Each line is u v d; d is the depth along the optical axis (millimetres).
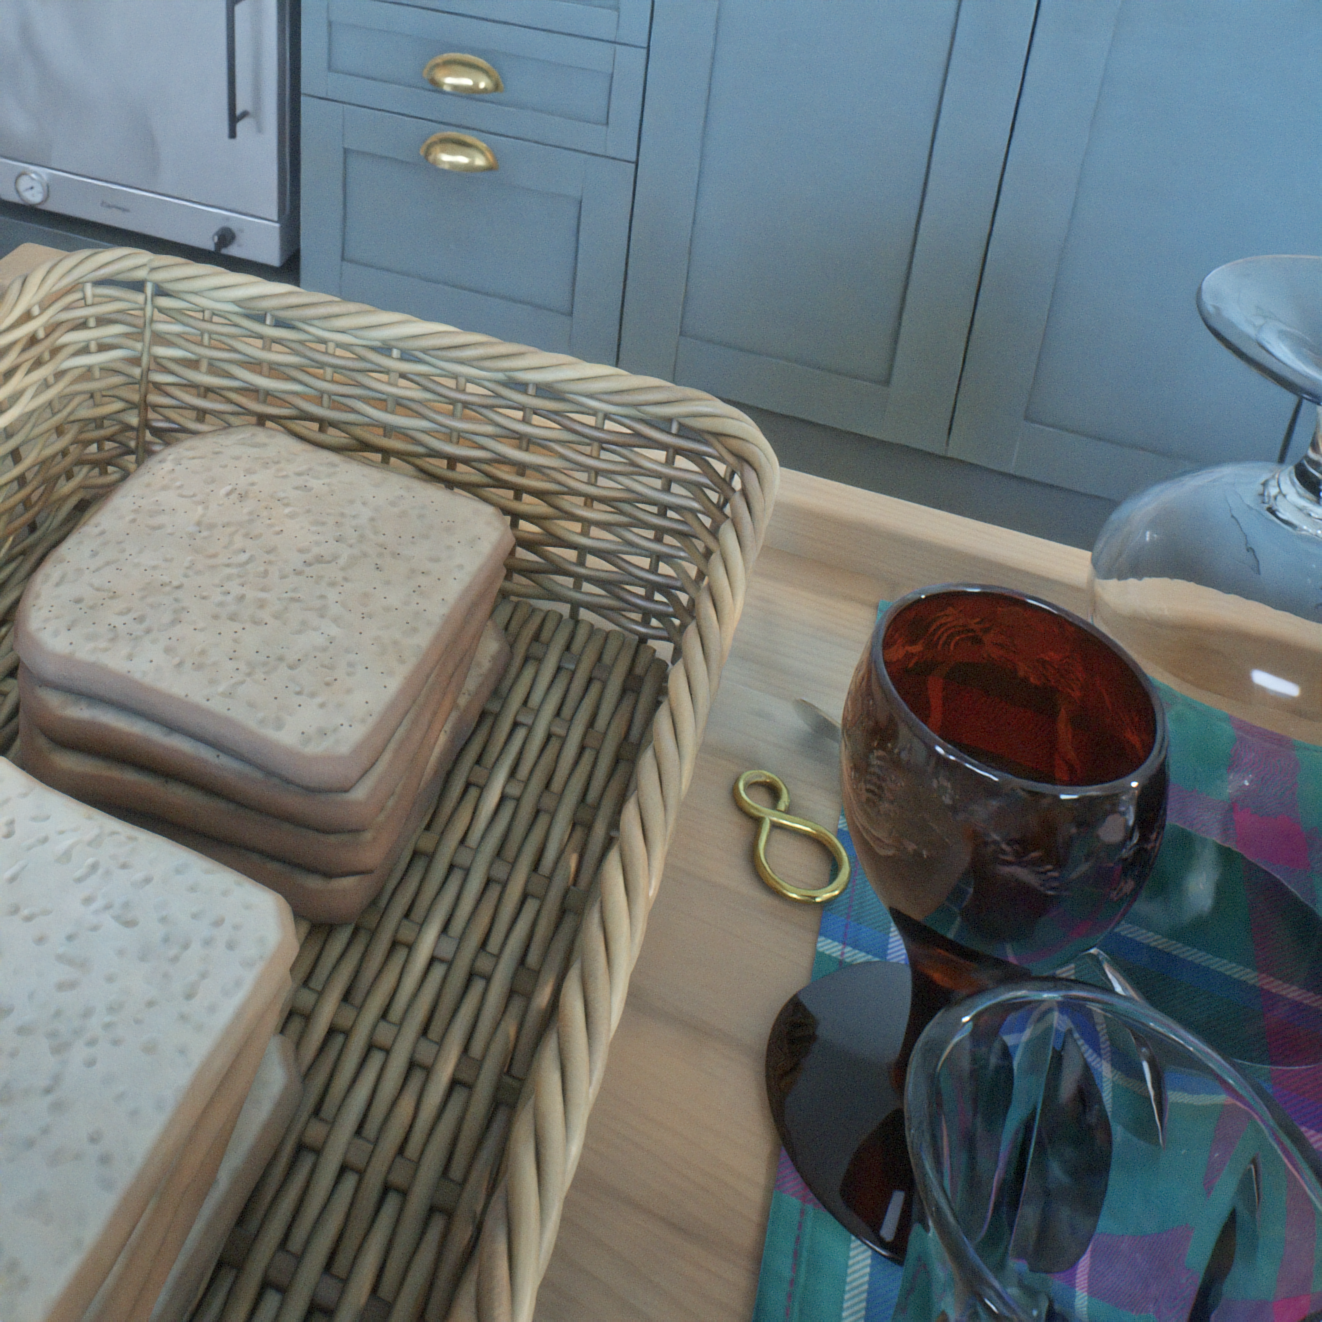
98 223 2189
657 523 476
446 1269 325
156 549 432
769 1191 348
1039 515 1825
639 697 465
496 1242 252
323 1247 326
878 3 1616
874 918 408
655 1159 352
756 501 421
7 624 485
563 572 496
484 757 444
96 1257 274
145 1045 306
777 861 423
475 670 453
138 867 340
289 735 376
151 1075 301
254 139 1992
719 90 1719
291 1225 333
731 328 1823
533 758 443
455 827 419
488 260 1918
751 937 402
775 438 1922
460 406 496
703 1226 341
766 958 397
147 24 1989
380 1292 323
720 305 1818
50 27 2051
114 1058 303
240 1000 316
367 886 390
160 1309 305
